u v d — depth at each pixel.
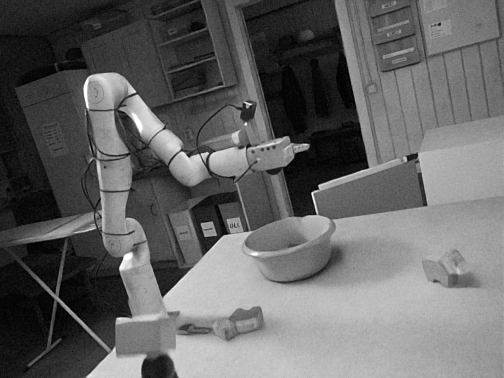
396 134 3.467
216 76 3.815
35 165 4.856
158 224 3.793
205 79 3.796
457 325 0.952
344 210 2.107
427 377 0.828
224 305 1.342
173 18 3.794
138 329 0.340
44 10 3.477
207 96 3.919
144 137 1.129
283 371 0.960
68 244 4.880
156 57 3.646
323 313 1.145
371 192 2.128
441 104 3.295
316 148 6.633
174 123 4.112
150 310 1.288
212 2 3.572
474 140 2.086
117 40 3.703
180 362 1.104
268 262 1.335
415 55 3.184
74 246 4.153
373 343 0.970
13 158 4.937
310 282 1.336
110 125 1.130
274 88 6.802
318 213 2.077
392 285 1.188
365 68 3.403
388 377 0.856
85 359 2.763
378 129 3.502
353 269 1.342
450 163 2.094
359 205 2.122
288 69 6.509
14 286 3.150
